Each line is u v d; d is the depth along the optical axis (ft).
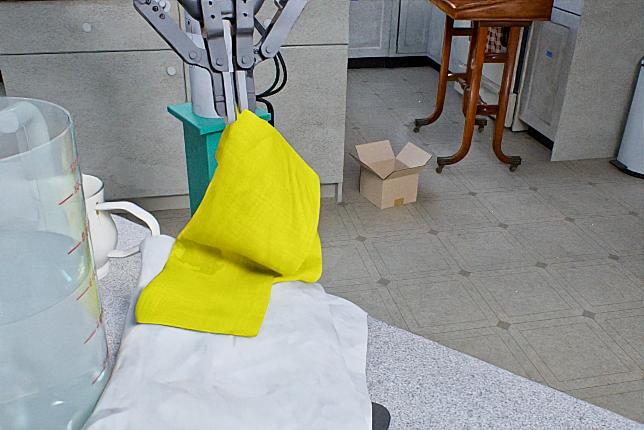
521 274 7.371
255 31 7.516
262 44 1.451
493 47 11.282
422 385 1.479
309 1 7.481
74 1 6.953
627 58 9.801
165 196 8.569
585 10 9.271
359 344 1.573
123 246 2.015
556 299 6.936
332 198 9.062
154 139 7.888
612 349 6.200
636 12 9.459
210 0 1.383
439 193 9.271
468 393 1.458
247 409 1.302
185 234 1.655
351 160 10.318
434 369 1.529
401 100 13.233
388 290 7.034
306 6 7.501
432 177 9.774
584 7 9.245
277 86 7.894
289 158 1.598
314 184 1.676
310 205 1.619
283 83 3.331
